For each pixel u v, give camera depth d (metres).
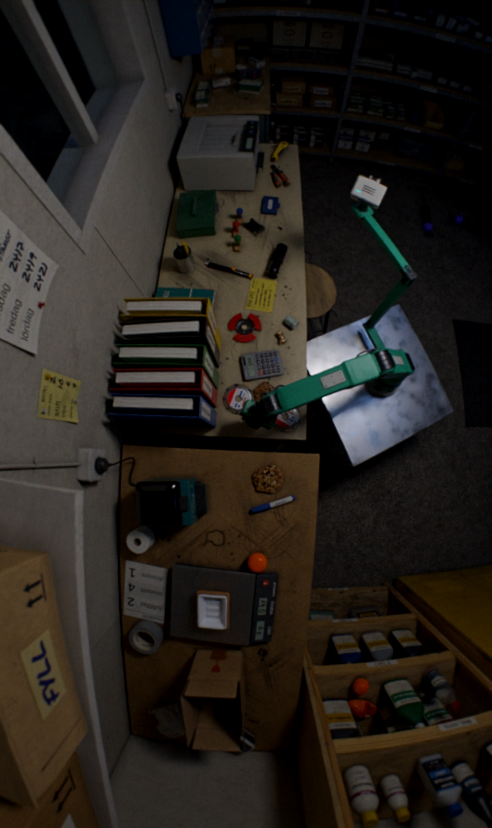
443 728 0.530
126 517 0.918
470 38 0.852
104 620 0.783
